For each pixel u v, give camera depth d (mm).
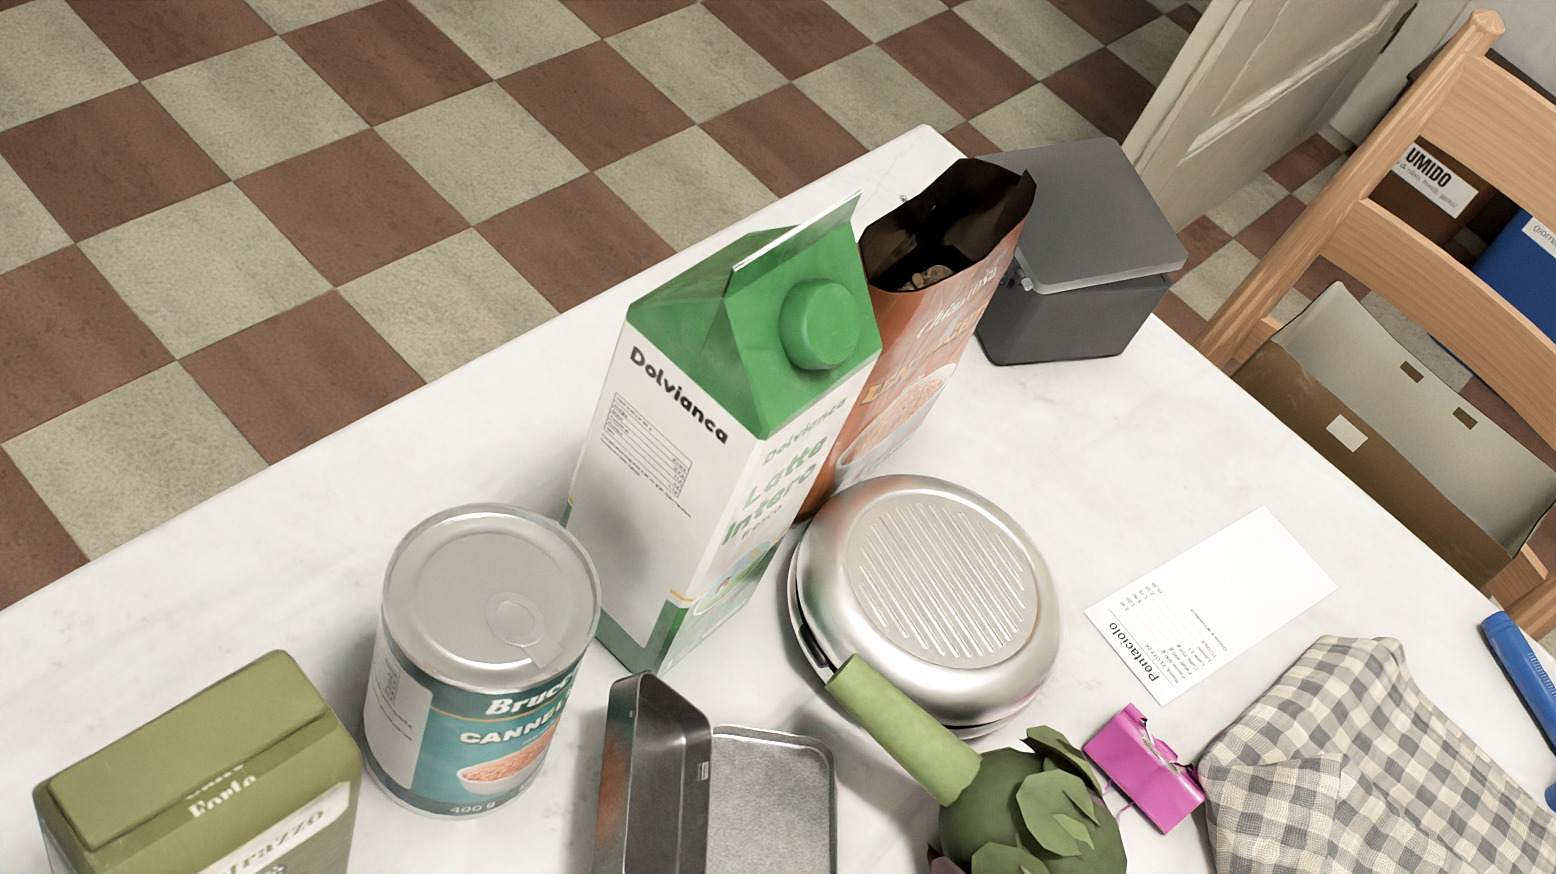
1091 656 708
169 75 1819
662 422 525
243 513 624
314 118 1846
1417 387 950
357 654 600
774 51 2208
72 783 405
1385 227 1059
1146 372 846
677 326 493
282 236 1714
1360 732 713
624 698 570
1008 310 790
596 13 2140
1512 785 732
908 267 686
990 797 575
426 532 521
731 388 490
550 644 507
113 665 567
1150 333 868
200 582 599
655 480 545
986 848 567
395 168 1833
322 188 1778
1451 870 668
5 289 1559
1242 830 641
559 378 718
